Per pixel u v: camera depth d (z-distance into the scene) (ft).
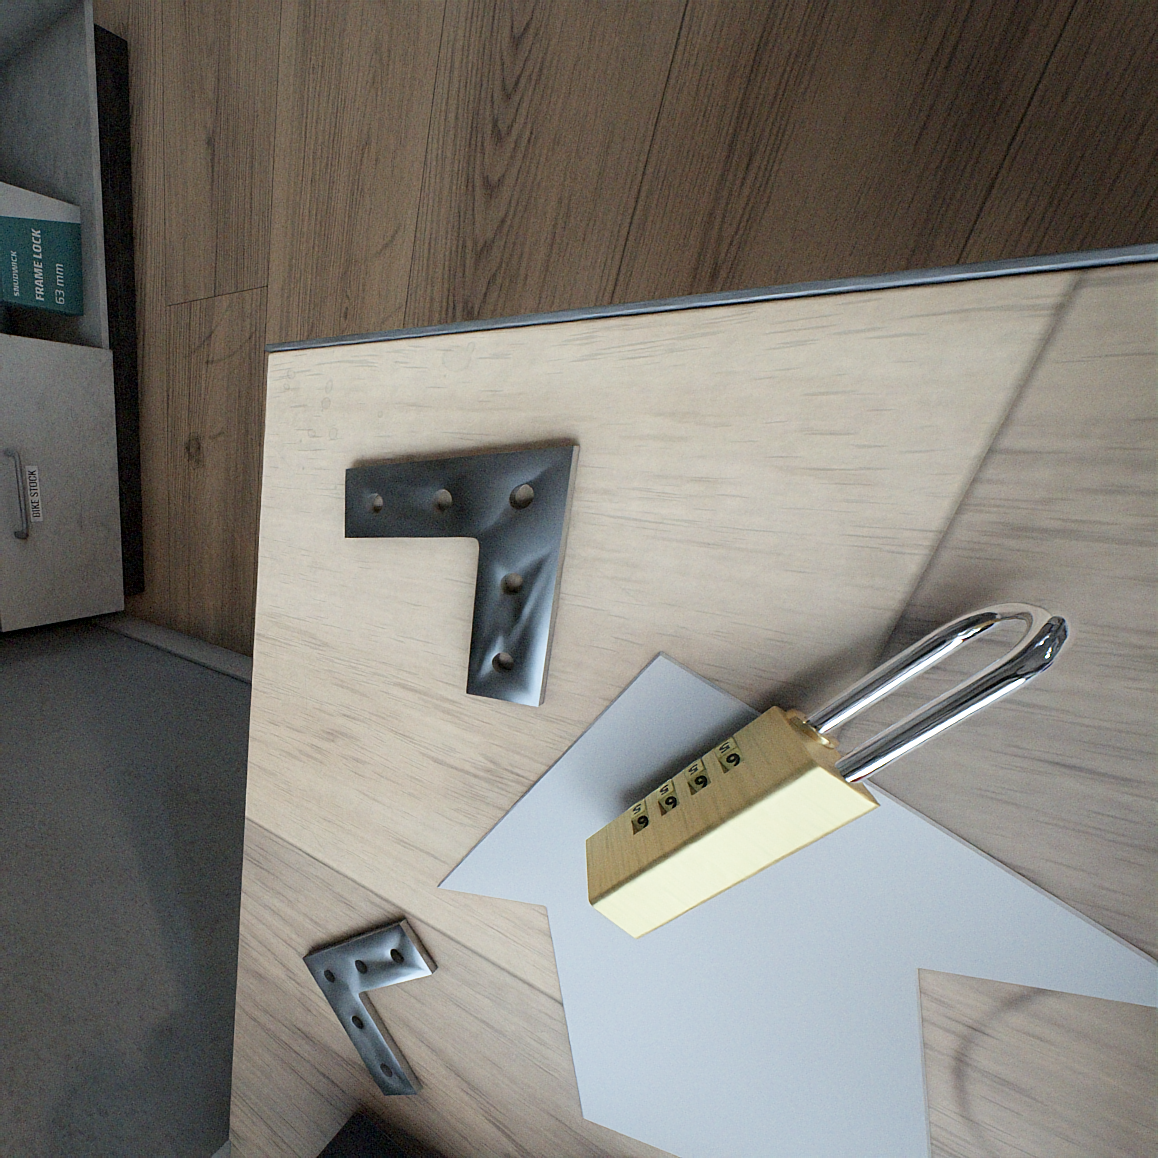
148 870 1.907
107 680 3.414
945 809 0.355
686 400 0.386
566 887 0.532
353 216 2.558
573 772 0.500
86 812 2.194
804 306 0.339
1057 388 0.289
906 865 0.371
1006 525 0.311
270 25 2.581
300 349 0.576
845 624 0.363
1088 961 0.330
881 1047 0.405
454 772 0.584
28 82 3.282
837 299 0.330
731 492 0.383
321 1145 0.940
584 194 2.000
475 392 0.474
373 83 2.359
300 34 2.504
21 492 3.236
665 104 1.808
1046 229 1.420
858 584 0.354
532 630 0.481
